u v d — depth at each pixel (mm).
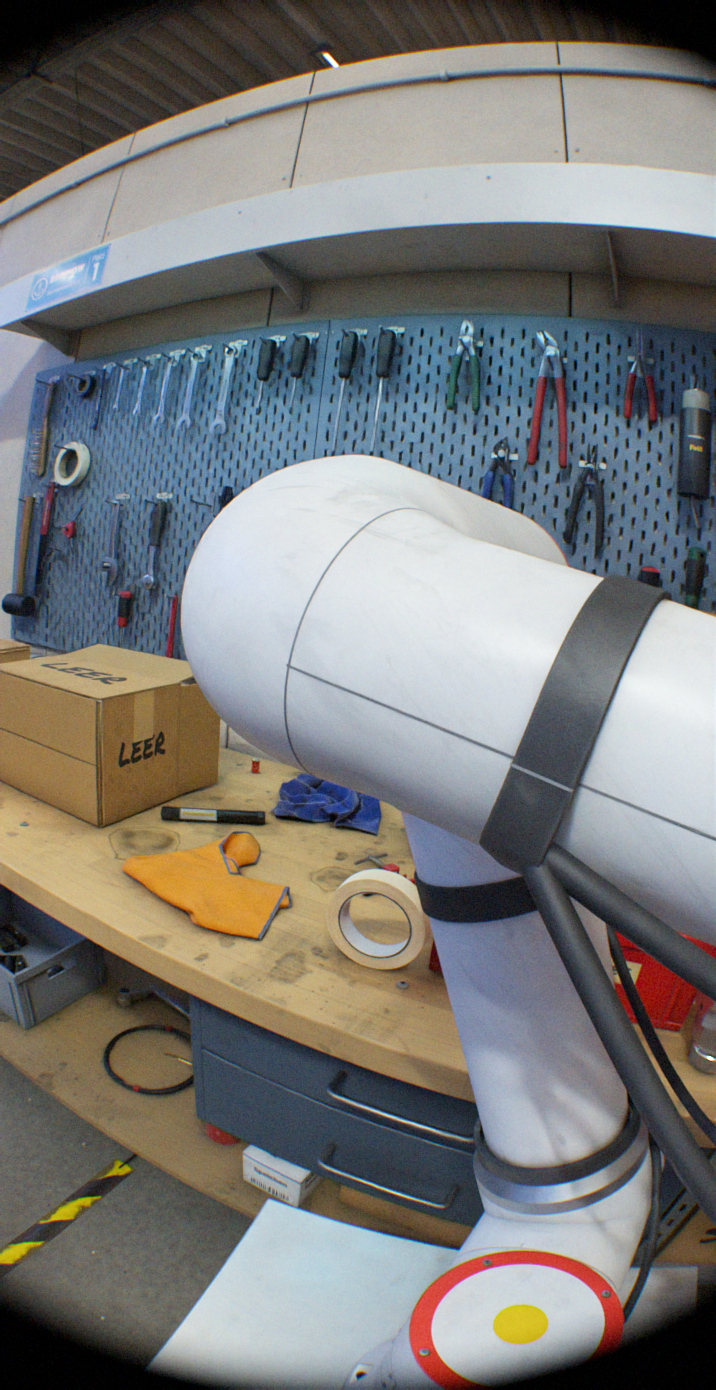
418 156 1020
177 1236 883
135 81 3748
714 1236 663
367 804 1078
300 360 1145
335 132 1082
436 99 970
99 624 1499
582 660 126
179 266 933
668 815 116
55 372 1493
